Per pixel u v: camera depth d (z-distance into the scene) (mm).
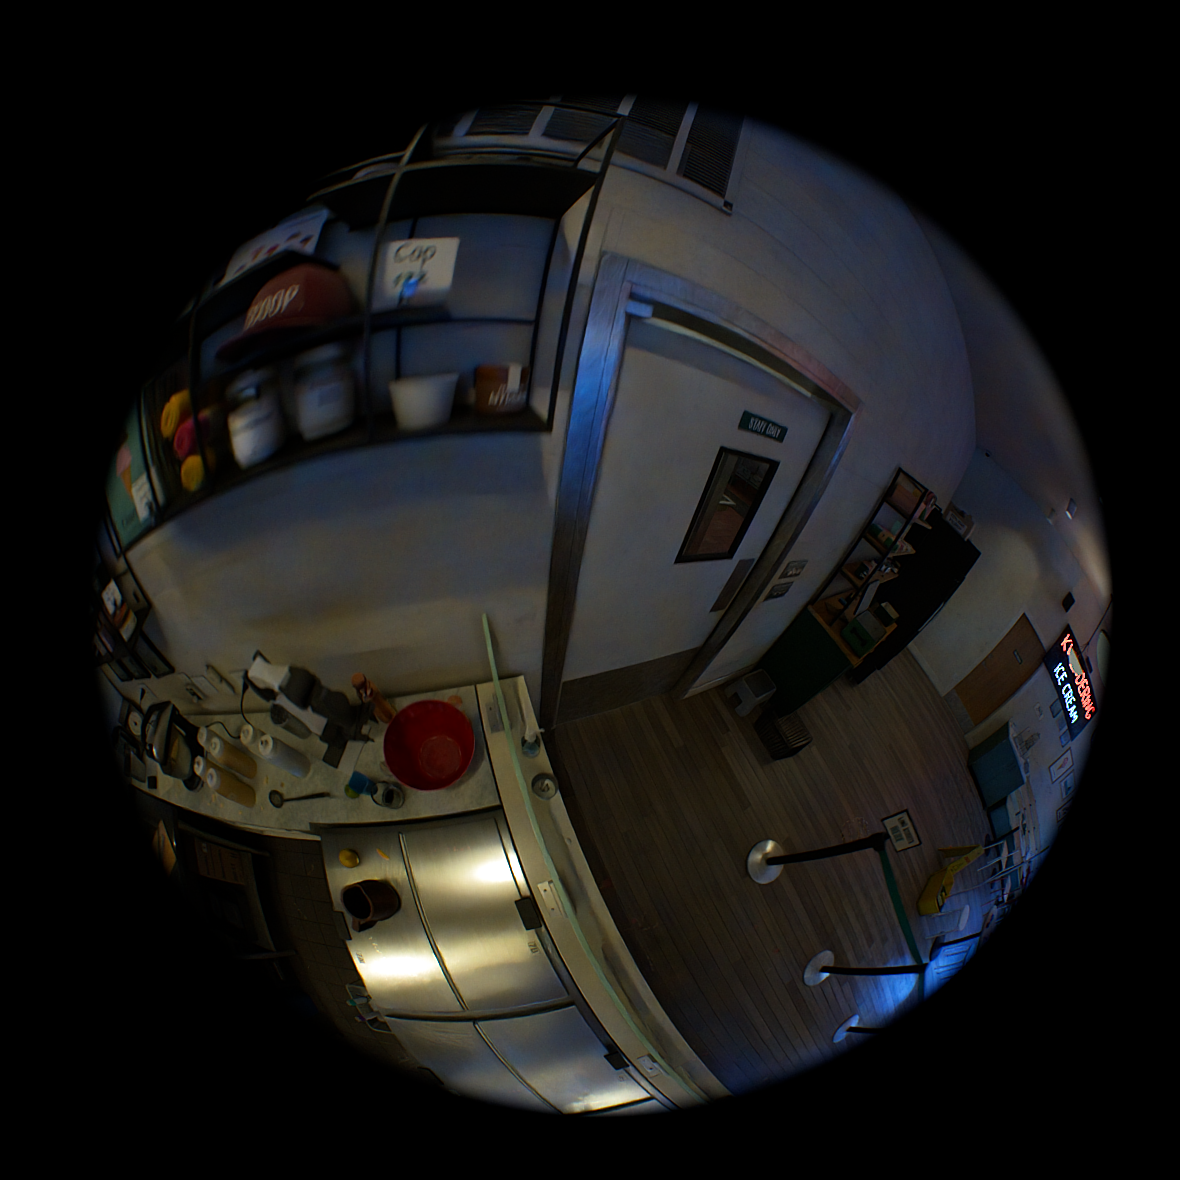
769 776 1822
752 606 1479
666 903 1167
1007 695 1489
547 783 777
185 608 290
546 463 588
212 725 482
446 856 621
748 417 728
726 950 909
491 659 711
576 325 394
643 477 784
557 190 131
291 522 406
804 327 463
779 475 957
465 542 647
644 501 847
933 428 961
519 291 315
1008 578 1536
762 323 445
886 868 604
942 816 1356
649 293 367
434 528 589
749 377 631
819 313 427
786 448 868
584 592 1039
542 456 573
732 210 204
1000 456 1115
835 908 999
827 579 1746
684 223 247
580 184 117
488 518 629
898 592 2021
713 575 1268
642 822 1529
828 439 859
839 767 1894
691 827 1530
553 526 713
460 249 217
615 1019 288
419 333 307
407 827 662
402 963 305
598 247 279
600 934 526
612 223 240
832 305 402
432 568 658
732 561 1247
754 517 1083
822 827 1516
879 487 1178
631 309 423
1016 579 1390
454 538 628
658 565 1081
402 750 750
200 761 272
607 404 590
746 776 1814
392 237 143
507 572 759
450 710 834
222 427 158
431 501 543
